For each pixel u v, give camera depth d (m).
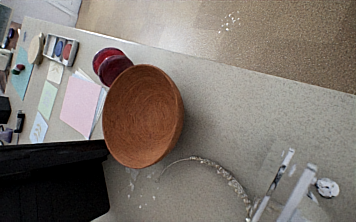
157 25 1.469
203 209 0.177
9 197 0.172
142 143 0.208
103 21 1.952
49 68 0.437
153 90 0.211
